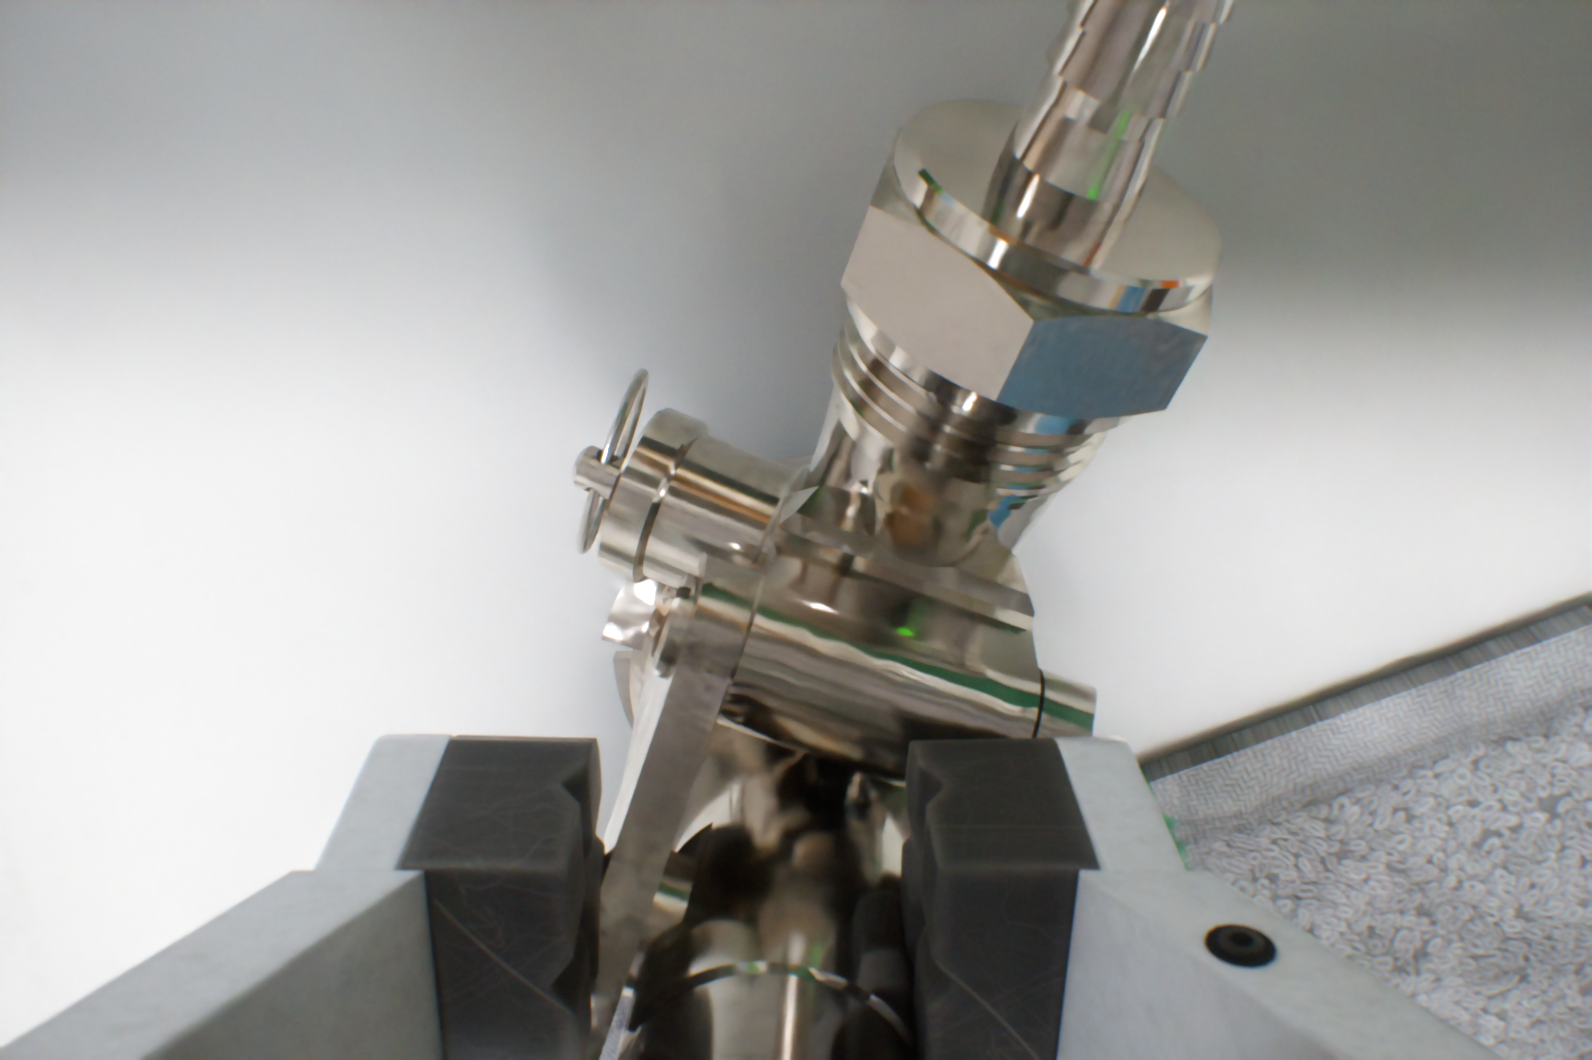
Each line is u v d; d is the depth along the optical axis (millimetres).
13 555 167
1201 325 100
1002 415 101
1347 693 162
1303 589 158
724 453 123
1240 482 154
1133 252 98
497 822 86
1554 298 145
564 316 152
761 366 153
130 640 171
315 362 156
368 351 155
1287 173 142
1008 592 115
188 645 170
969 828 86
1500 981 171
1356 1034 69
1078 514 157
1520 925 168
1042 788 90
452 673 169
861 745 104
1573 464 151
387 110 145
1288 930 77
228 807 179
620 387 155
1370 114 139
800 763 113
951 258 96
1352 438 151
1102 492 156
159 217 151
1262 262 145
